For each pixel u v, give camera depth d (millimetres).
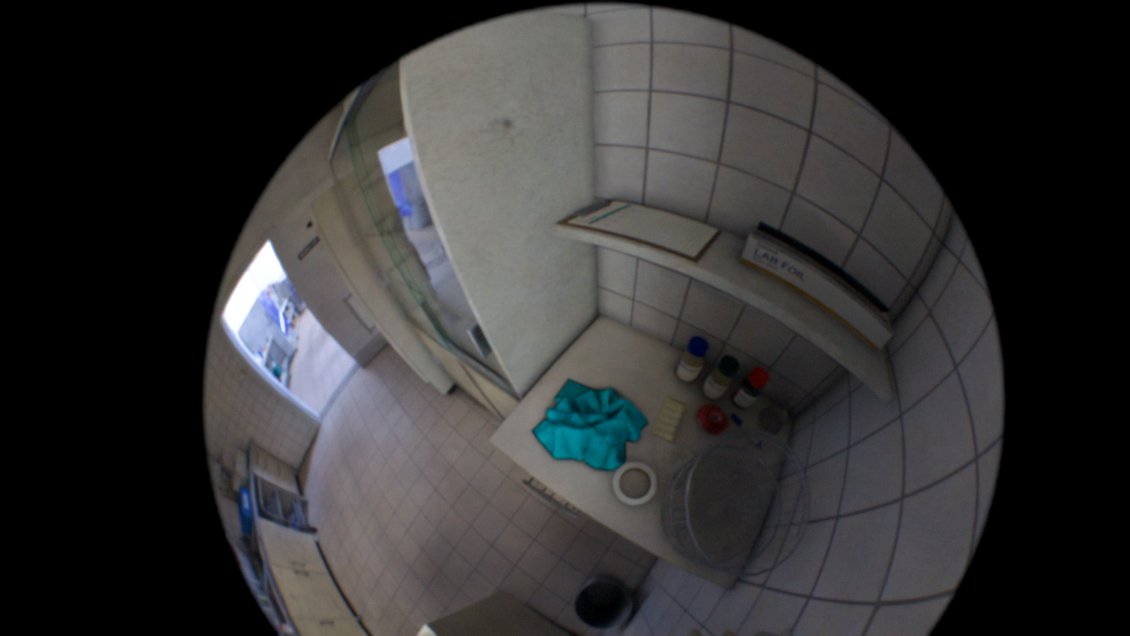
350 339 1607
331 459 1400
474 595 1072
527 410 672
